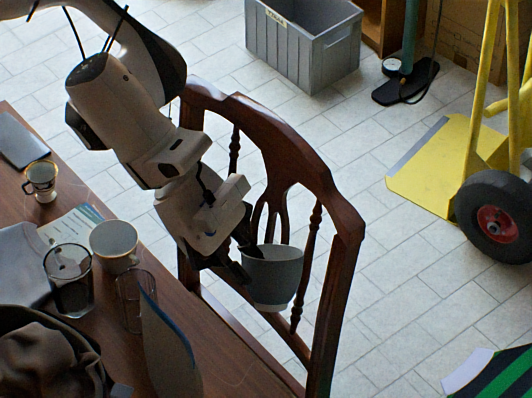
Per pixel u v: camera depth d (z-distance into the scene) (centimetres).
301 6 357.8
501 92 343.8
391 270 298.6
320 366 207.9
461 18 340.7
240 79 348.6
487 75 275.8
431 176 320.2
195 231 157.4
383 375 276.9
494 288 294.2
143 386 185.7
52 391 171.5
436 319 287.9
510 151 284.8
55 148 329.8
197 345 191.0
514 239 290.4
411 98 342.3
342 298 197.0
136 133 152.5
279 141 197.5
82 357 175.9
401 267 299.2
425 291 293.9
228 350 190.3
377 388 274.4
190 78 209.5
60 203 212.7
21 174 217.8
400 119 336.3
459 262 300.1
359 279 296.7
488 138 330.0
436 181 318.9
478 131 288.8
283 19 332.3
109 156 327.4
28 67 353.7
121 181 320.8
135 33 161.6
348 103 341.0
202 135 152.3
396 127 334.1
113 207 314.3
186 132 154.4
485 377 275.4
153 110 154.1
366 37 355.5
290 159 197.1
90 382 172.5
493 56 339.6
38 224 209.3
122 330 193.2
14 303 196.0
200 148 151.5
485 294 293.0
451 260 300.6
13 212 211.3
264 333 285.7
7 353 171.5
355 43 341.9
